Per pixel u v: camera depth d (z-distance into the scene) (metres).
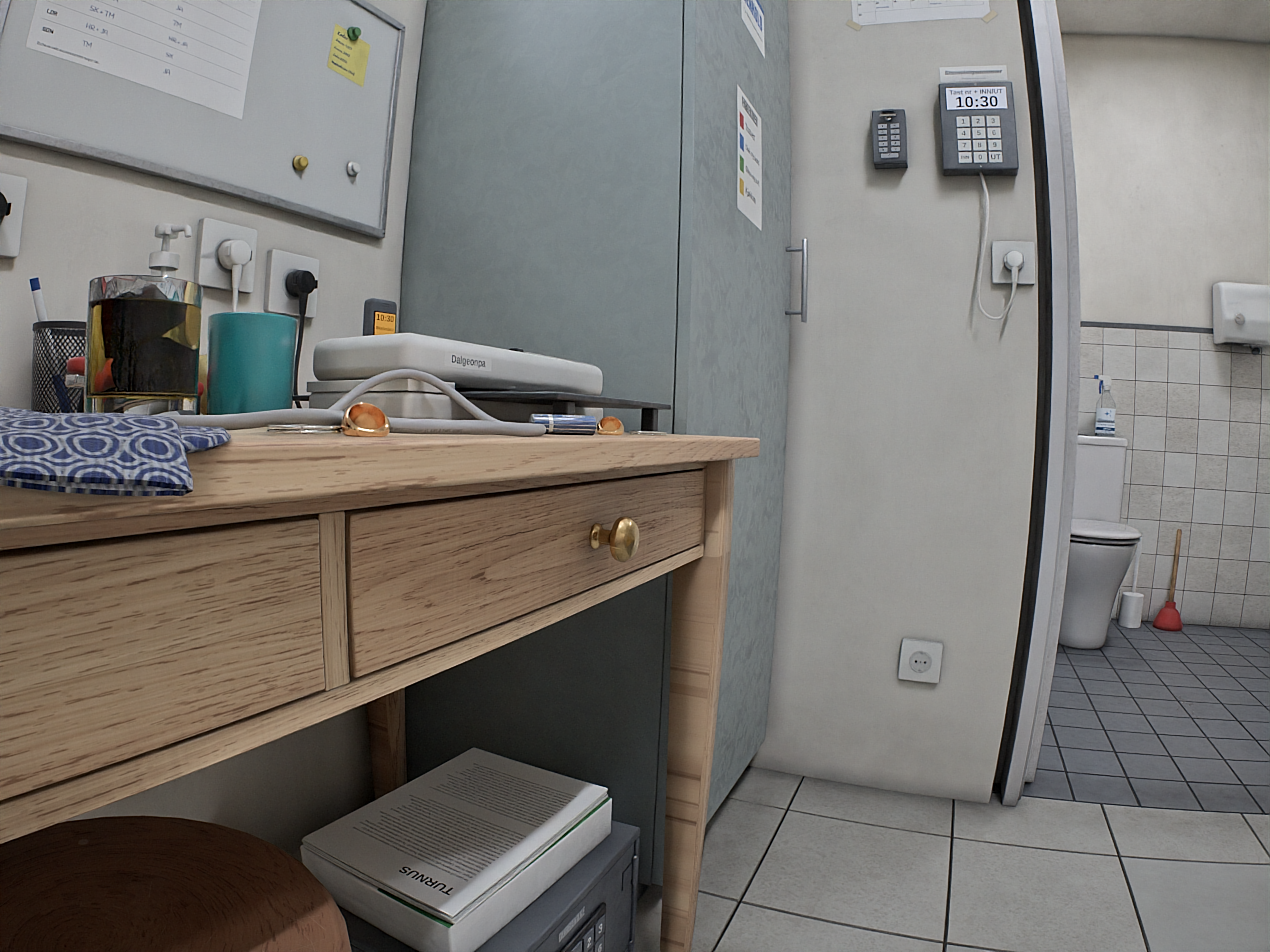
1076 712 1.753
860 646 1.419
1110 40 2.548
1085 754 1.489
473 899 0.589
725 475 0.792
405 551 0.355
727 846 1.202
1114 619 2.726
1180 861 1.001
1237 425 2.455
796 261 1.436
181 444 0.186
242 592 0.265
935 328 1.324
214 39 0.723
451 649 0.396
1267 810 1.095
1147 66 2.488
